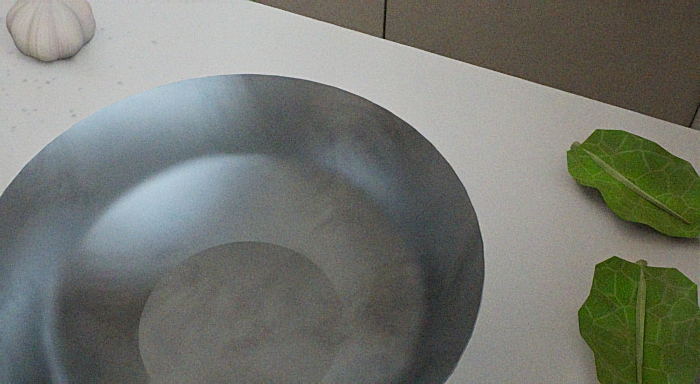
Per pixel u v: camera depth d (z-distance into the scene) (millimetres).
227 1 585
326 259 425
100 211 416
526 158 485
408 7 1305
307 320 405
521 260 436
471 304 341
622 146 482
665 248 441
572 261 436
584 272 431
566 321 411
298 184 439
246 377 384
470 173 477
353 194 429
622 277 422
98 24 568
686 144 493
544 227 451
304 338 398
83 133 407
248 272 424
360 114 419
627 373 387
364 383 367
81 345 377
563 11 1189
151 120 425
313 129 432
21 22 516
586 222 453
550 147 491
